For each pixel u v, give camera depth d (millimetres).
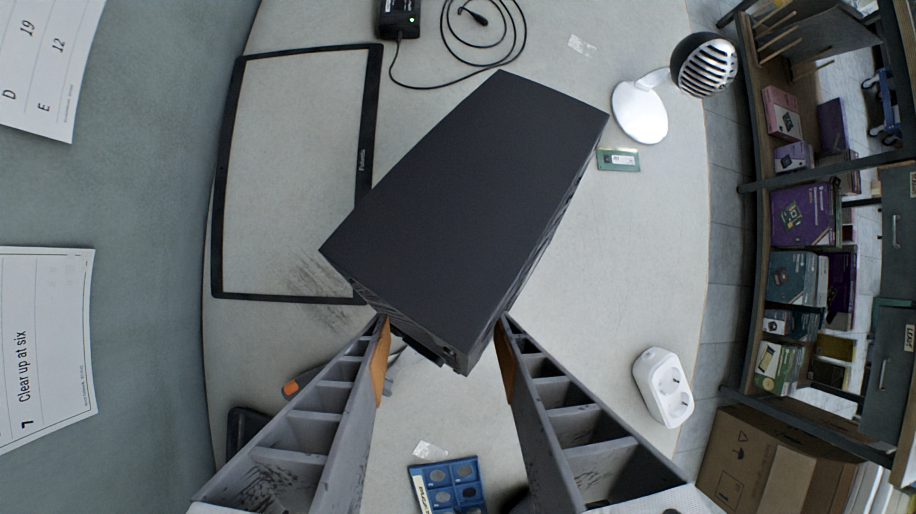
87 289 166
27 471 113
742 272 1246
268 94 321
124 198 199
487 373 346
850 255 930
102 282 182
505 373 106
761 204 1097
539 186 113
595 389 359
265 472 55
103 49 151
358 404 76
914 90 492
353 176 332
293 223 326
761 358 1045
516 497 350
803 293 887
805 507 826
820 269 902
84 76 143
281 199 324
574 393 81
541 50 354
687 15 383
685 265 373
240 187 318
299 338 326
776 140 1090
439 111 342
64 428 141
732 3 1278
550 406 86
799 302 899
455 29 344
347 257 102
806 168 958
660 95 372
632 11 371
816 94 1143
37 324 129
